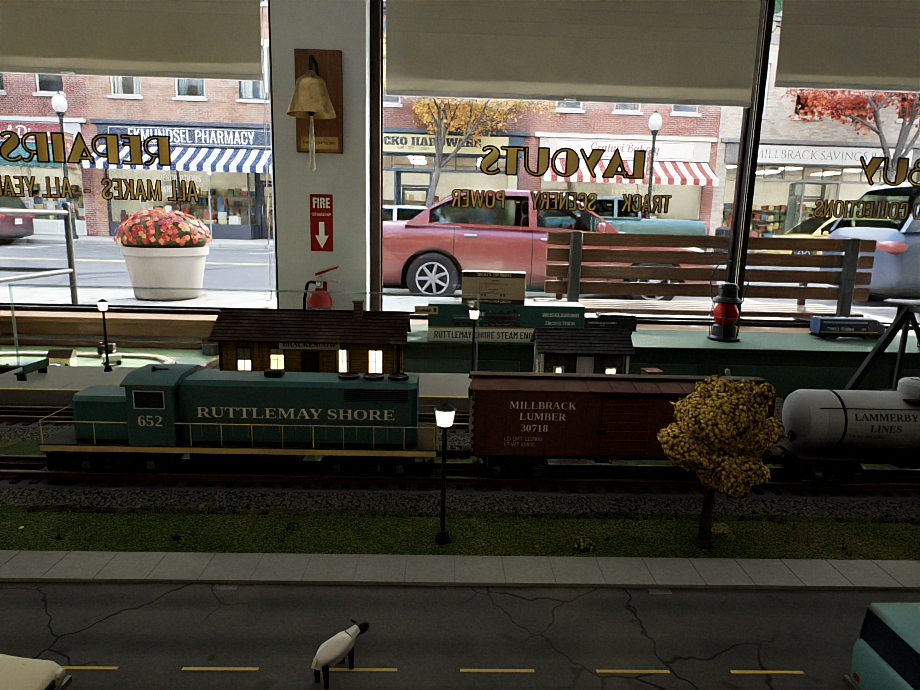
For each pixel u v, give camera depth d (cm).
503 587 39.0
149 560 40.5
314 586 38.6
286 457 54.0
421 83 277.2
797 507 54.5
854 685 29.8
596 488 56.2
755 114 279.9
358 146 271.3
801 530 47.8
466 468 59.4
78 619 34.9
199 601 36.8
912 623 28.1
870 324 272.3
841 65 280.0
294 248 278.9
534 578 39.7
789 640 34.7
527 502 54.0
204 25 270.5
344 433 54.6
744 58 278.4
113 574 38.9
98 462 54.3
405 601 37.3
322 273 273.0
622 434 54.0
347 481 55.7
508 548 44.0
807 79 280.8
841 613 37.3
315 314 84.9
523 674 31.5
